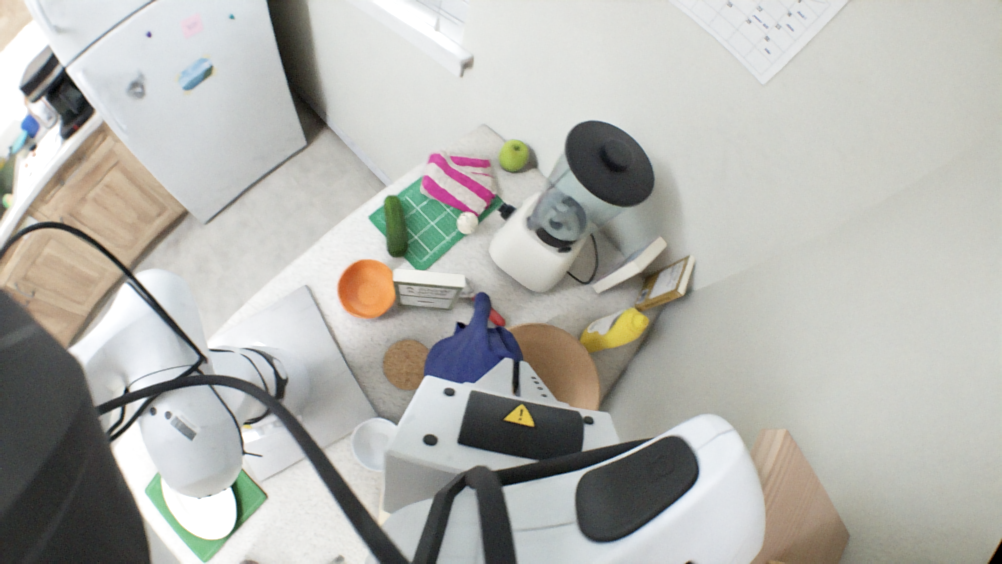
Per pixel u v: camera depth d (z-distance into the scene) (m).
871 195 0.297
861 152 0.281
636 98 0.542
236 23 0.808
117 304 0.200
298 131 1.550
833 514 0.102
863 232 0.303
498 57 0.693
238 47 0.897
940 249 0.148
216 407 0.241
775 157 0.410
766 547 0.089
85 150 0.617
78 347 0.150
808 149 0.355
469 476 0.074
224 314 1.323
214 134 1.099
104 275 0.998
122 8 0.391
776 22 0.275
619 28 0.464
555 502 0.068
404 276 0.510
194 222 1.413
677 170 0.580
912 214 0.210
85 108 0.535
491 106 0.828
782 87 0.333
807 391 0.260
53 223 0.112
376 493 0.529
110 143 0.716
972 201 0.104
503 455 0.123
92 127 0.585
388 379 0.609
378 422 0.565
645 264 0.630
